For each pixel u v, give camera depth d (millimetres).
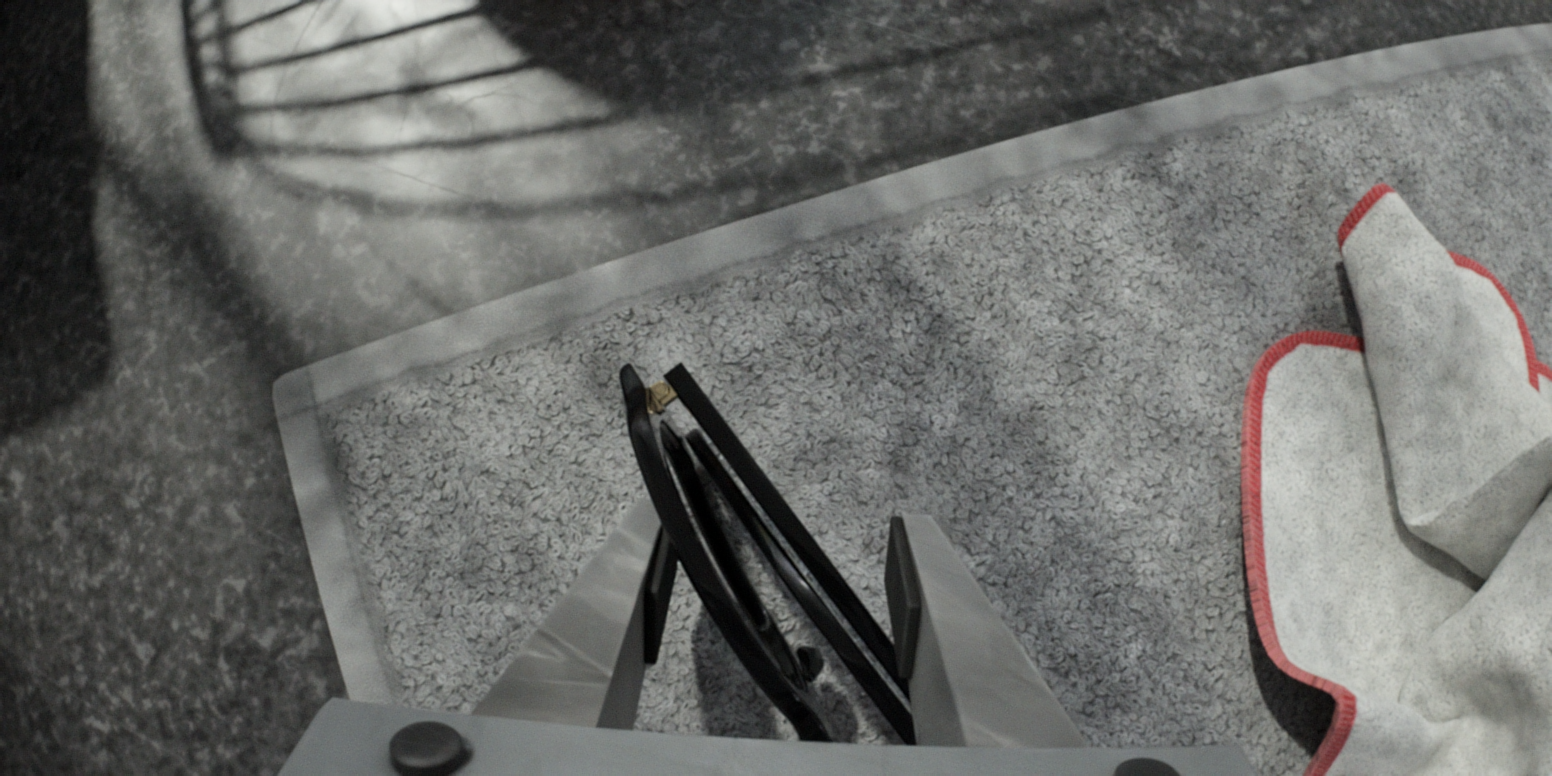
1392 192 213
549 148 228
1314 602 209
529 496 210
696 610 207
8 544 204
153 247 220
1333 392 220
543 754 80
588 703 116
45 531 205
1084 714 207
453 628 204
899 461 215
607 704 119
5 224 219
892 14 239
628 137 230
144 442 211
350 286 220
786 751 84
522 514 209
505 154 228
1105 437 218
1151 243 227
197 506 209
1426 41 244
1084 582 212
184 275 219
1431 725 190
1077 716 207
